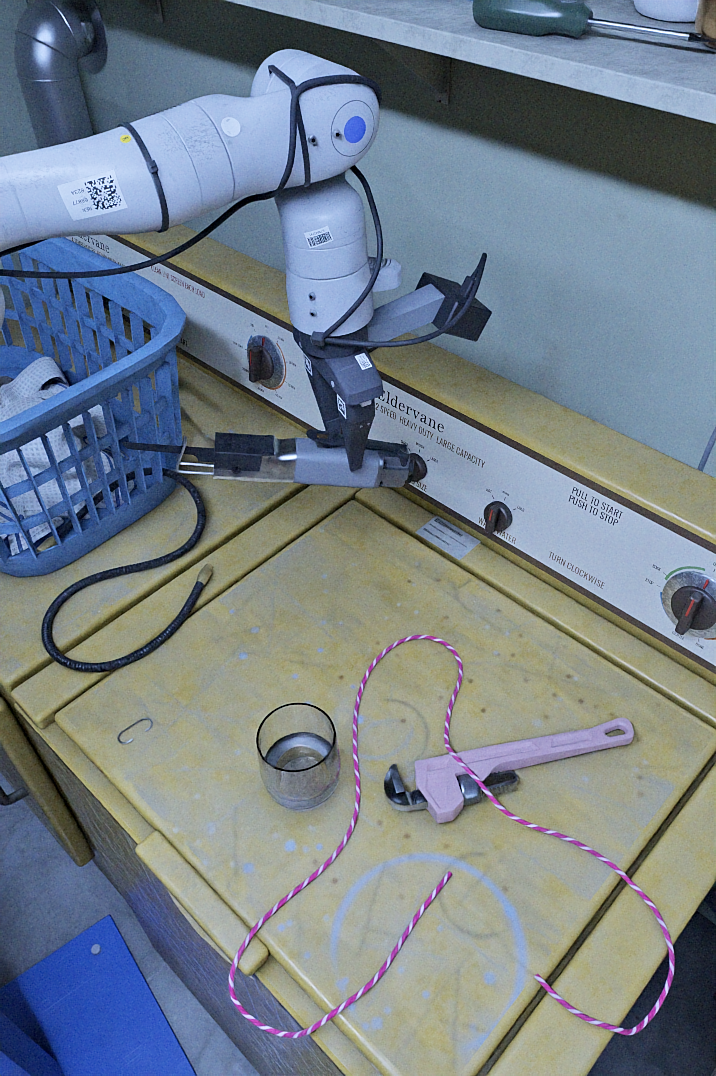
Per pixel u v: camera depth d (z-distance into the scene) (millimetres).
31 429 912
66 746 927
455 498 1102
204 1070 1491
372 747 888
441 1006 713
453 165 1104
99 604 1040
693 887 780
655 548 921
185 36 1333
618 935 752
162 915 1078
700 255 935
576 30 685
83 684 958
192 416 1304
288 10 833
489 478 1047
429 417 1076
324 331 722
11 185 539
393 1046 693
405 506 1150
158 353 975
